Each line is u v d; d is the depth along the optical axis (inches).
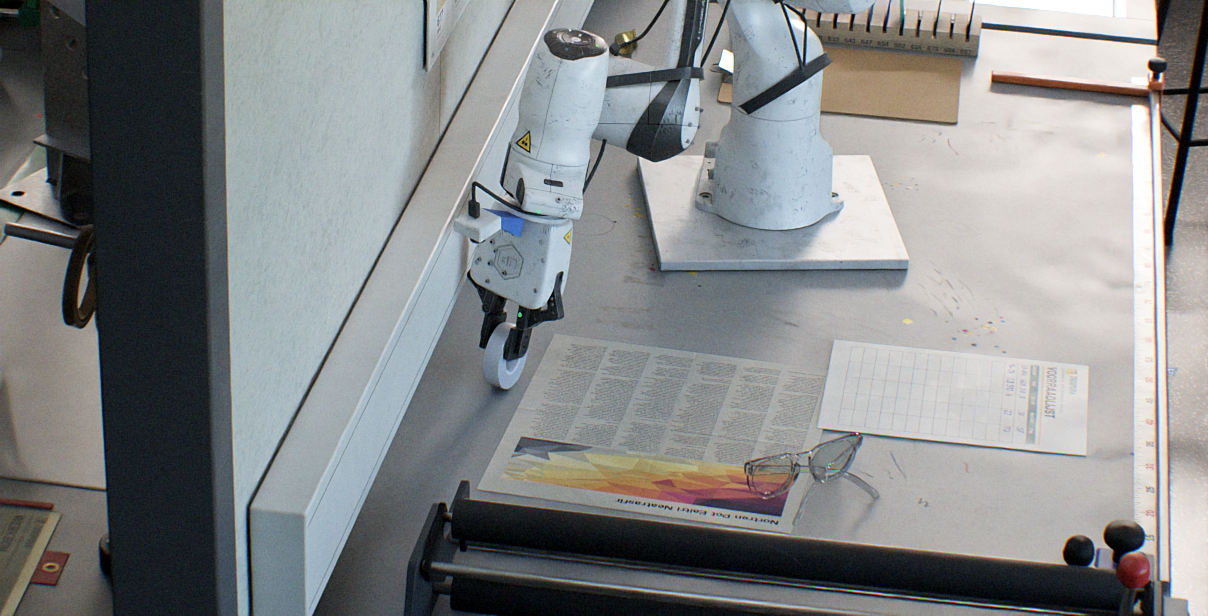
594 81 122.16
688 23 124.62
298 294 106.55
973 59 163.86
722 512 118.47
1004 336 133.34
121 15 90.06
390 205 121.51
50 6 142.21
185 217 92.53
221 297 95.02
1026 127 155.36
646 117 124.22
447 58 130.82
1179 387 202.75
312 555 102.57
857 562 106.52
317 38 105.60
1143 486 121.07
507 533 108.40
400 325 114.53
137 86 90.95
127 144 91.84
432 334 121.49
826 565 106.67
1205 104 249.62
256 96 97.68
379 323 114.21
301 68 103.63
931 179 148.90
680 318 134.08
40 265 138.37
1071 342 132.96
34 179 146.56
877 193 145.78
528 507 108.90
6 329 132.31
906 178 148.91
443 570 107.37
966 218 144.78
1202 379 203.90
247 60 96.03
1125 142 153.97
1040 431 125.21
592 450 122.77
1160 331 133.15
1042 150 152.67
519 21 143.59
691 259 138.38
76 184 145.29
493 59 139.06
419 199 124.65
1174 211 223.05
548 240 123.69
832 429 124.92
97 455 122.33
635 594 106.36
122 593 98.93
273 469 103.69
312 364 109.90
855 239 140.90
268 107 99.45
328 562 105.33
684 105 124.51
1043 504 119.67
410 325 116.57
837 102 157.30
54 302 134.94
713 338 132.39
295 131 103.67
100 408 126.02
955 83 160.28
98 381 128.22
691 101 124.91
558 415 125.42
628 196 145.90
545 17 144.18
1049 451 123.64
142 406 95.68
